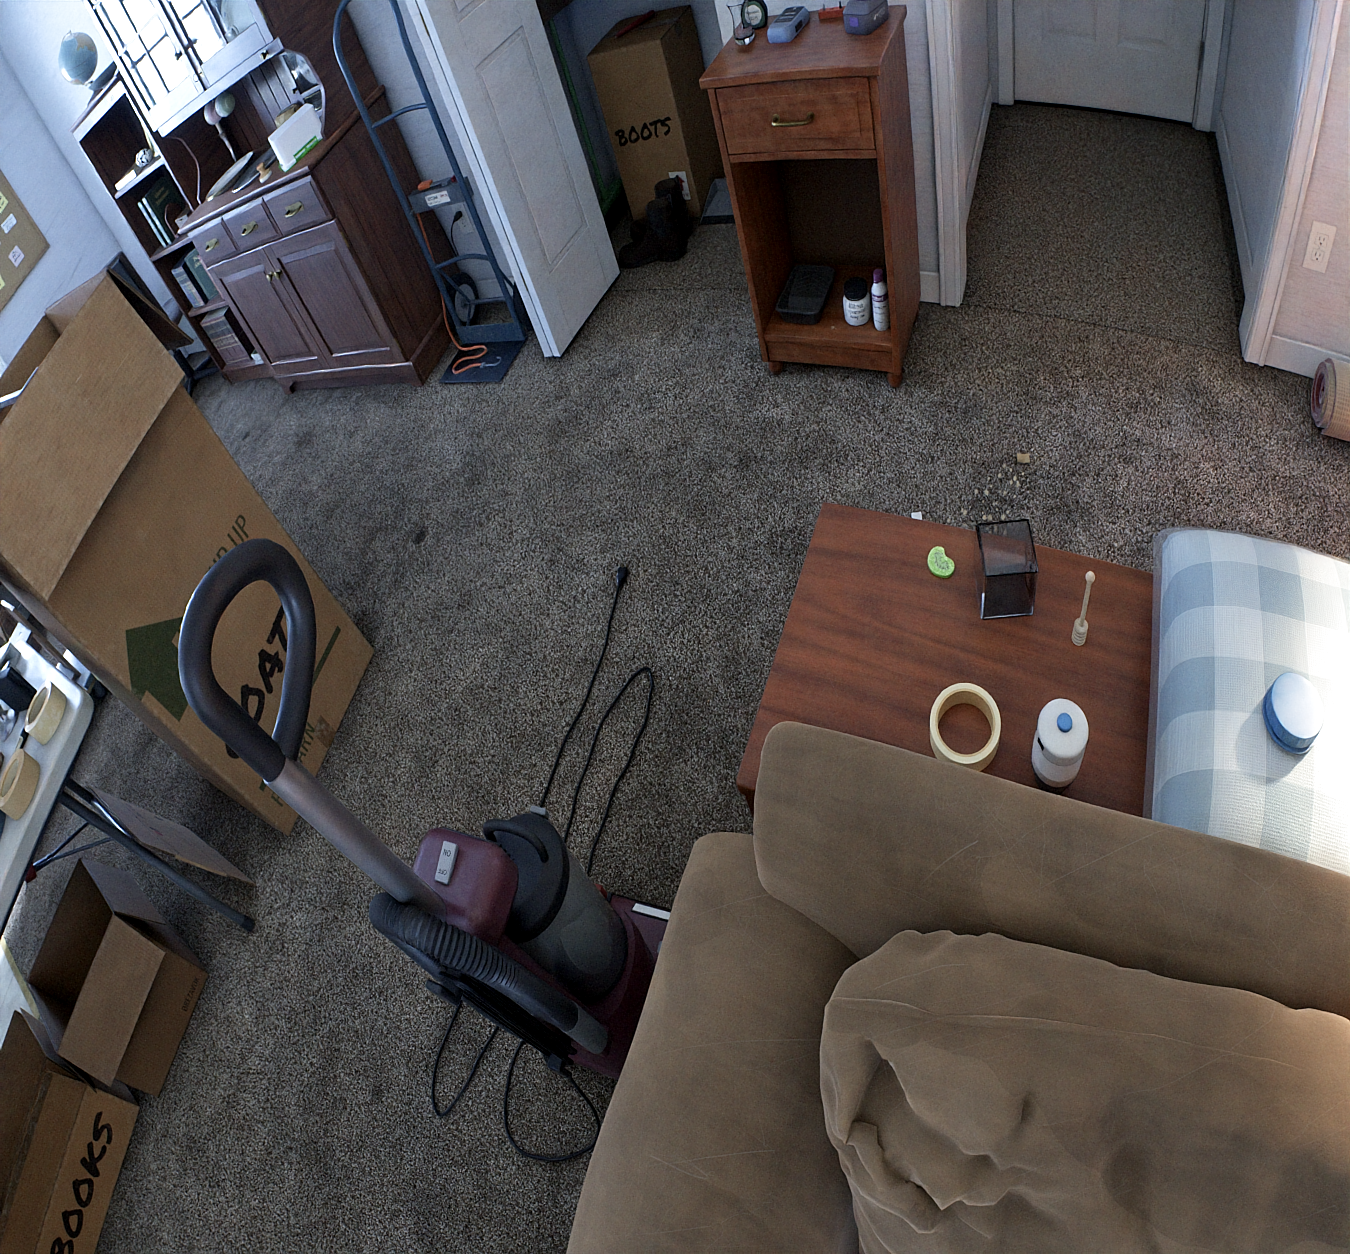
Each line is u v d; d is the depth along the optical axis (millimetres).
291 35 1841
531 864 973
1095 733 881
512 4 1838
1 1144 1467
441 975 865
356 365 2775
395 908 766
